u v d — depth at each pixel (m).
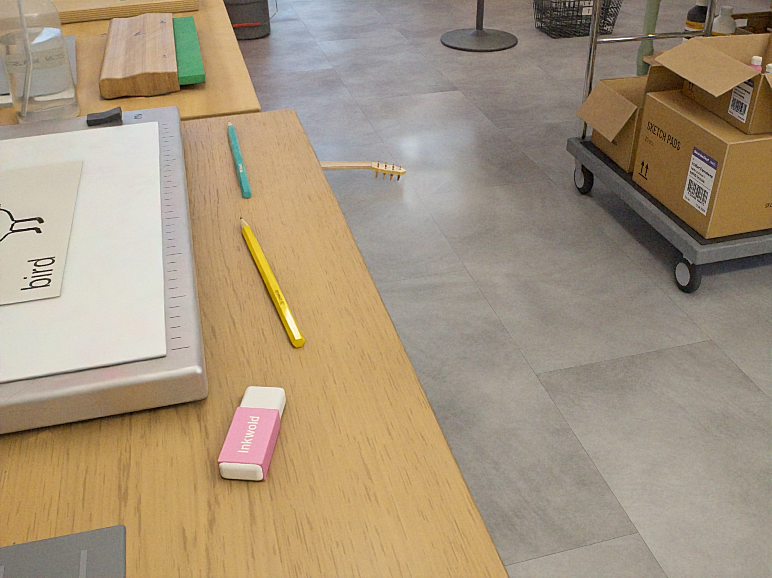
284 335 0.455
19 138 0.643
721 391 1.688
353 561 0.323
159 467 0.368
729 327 1.883
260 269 0.508
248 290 0.495
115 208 0.532
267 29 4.080
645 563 1.320
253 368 0.430
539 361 1.787
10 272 0.461
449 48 3.853
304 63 3.683
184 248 0.489
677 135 1.946
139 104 0.786
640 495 1.448
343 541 0.331
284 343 0.448
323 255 0.530
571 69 3.558
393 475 0.363
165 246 0.492
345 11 4.509
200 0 1.165
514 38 3.935
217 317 0.471
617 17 4.342
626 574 1.303
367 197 2.493
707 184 1.862
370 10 4.520
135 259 0.474
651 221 2.058
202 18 1.073
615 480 1.480
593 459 1.528
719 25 2.554
